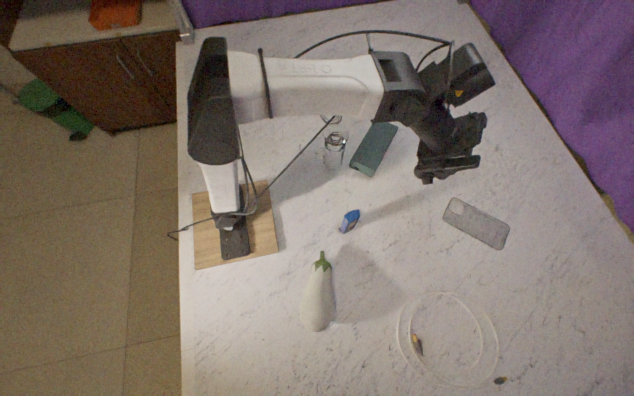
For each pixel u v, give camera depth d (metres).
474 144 0.398
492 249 0.661
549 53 0.782
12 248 1.384
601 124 0.689
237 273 0.641
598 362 0.567
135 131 1.669
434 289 0.625
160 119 1.572
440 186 0.729
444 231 0.680
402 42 0.950
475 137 0.402
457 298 0.613
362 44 0.947
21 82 1.556
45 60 1.138
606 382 0.553
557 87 0.784
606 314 0.603
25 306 1.275
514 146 0.778
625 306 0.609
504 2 0.903
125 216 1.450
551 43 0.772
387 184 0.732
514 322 0.598
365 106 0.320
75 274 1.332
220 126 0.285
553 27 0.763
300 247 0.665
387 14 1.010
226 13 0.972
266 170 0.751
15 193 1.506
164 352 1.198
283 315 0.605
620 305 0.610
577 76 0.728
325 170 0.750
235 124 0.287
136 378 1.160
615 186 0.695
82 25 1.126
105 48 1.142
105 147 1.624
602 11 0.642
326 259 0.654
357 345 0.581
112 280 1.320
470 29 0.975
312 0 1.001
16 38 1.096
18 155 1.604
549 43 0.778
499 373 0.560
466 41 0.951
